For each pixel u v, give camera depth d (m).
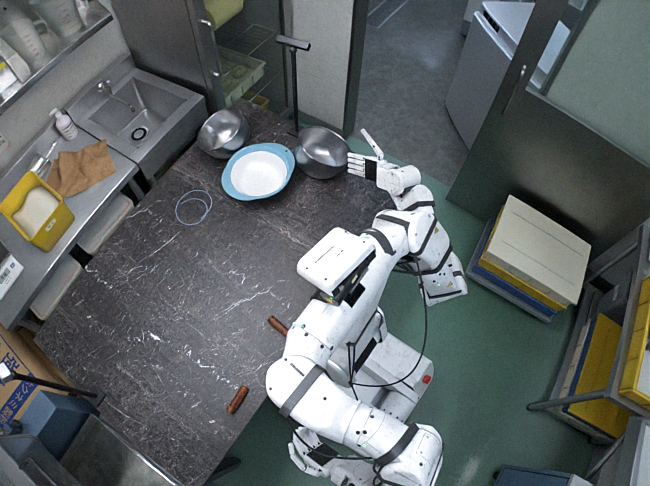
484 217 2.394
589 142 1.499
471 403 1.952
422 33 3.282
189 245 1.474
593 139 1.472
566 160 1.667
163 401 1.224
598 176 1.599
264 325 1.348
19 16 1.238
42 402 1.178
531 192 1.984
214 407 1.223
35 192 1.492
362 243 0.734
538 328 2.125
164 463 1.130
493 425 1.892
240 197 1.466
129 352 1.292
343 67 2.136
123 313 1.353
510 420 1.898
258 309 1.372
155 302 1.375
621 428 1.517
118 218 1.772
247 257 1.455
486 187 2.178
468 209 2.429
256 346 1.316
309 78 2.363
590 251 2.002
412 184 1.235
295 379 0.713
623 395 1.194
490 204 2.268
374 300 0.891
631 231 1.740
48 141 1.658
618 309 1.779
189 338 1.322
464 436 1.874
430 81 2.981
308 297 1.392
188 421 1.199
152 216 1.527
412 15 3.419
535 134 1.679
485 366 2.039
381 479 0.662
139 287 1.398
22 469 0.846
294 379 0.713
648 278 1.351
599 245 1.918
